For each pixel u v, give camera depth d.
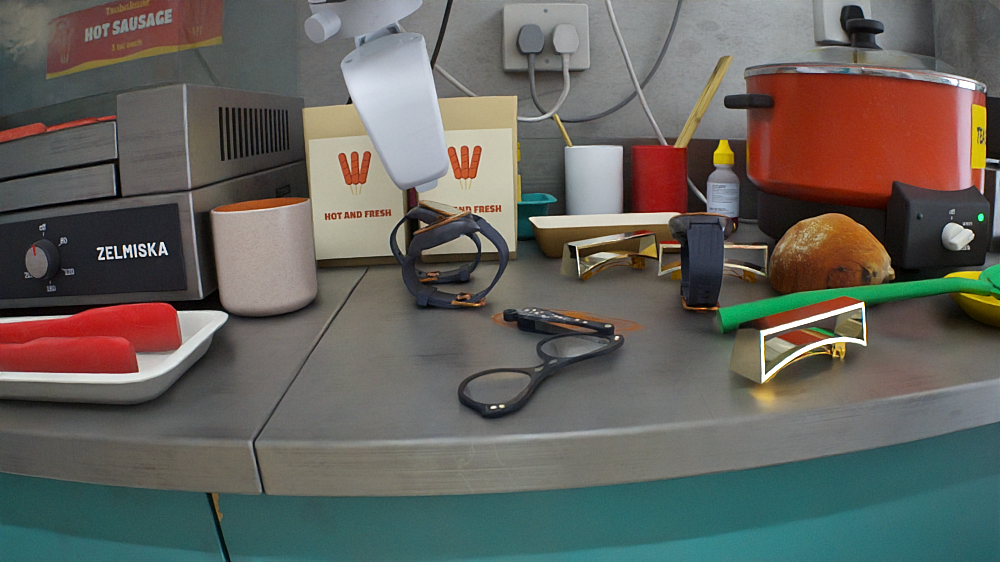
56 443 0.266
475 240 0.542
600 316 0.449
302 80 0.806
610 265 0.603
